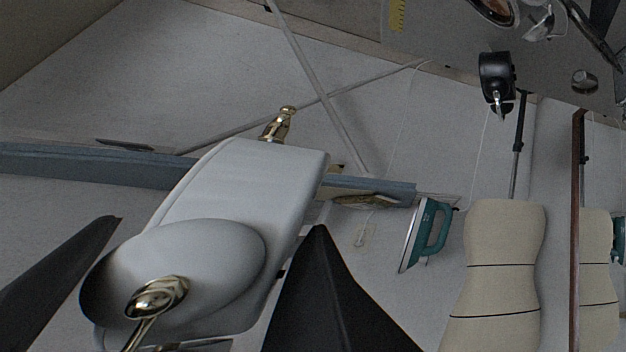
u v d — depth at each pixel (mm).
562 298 1039
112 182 807
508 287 990
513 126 1757
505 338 918
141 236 62
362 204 990
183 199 71
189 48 1096
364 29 1423
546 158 1536
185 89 1042
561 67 521
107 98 933
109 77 955
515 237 1076
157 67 1027
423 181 1344
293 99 1206
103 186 856
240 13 1228
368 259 1114
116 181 801
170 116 992
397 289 1123
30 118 838
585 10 411
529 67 518
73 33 944
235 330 79
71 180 830
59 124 861
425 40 451
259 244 73
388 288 1109
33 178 799
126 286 57
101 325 57
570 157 1298
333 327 68
